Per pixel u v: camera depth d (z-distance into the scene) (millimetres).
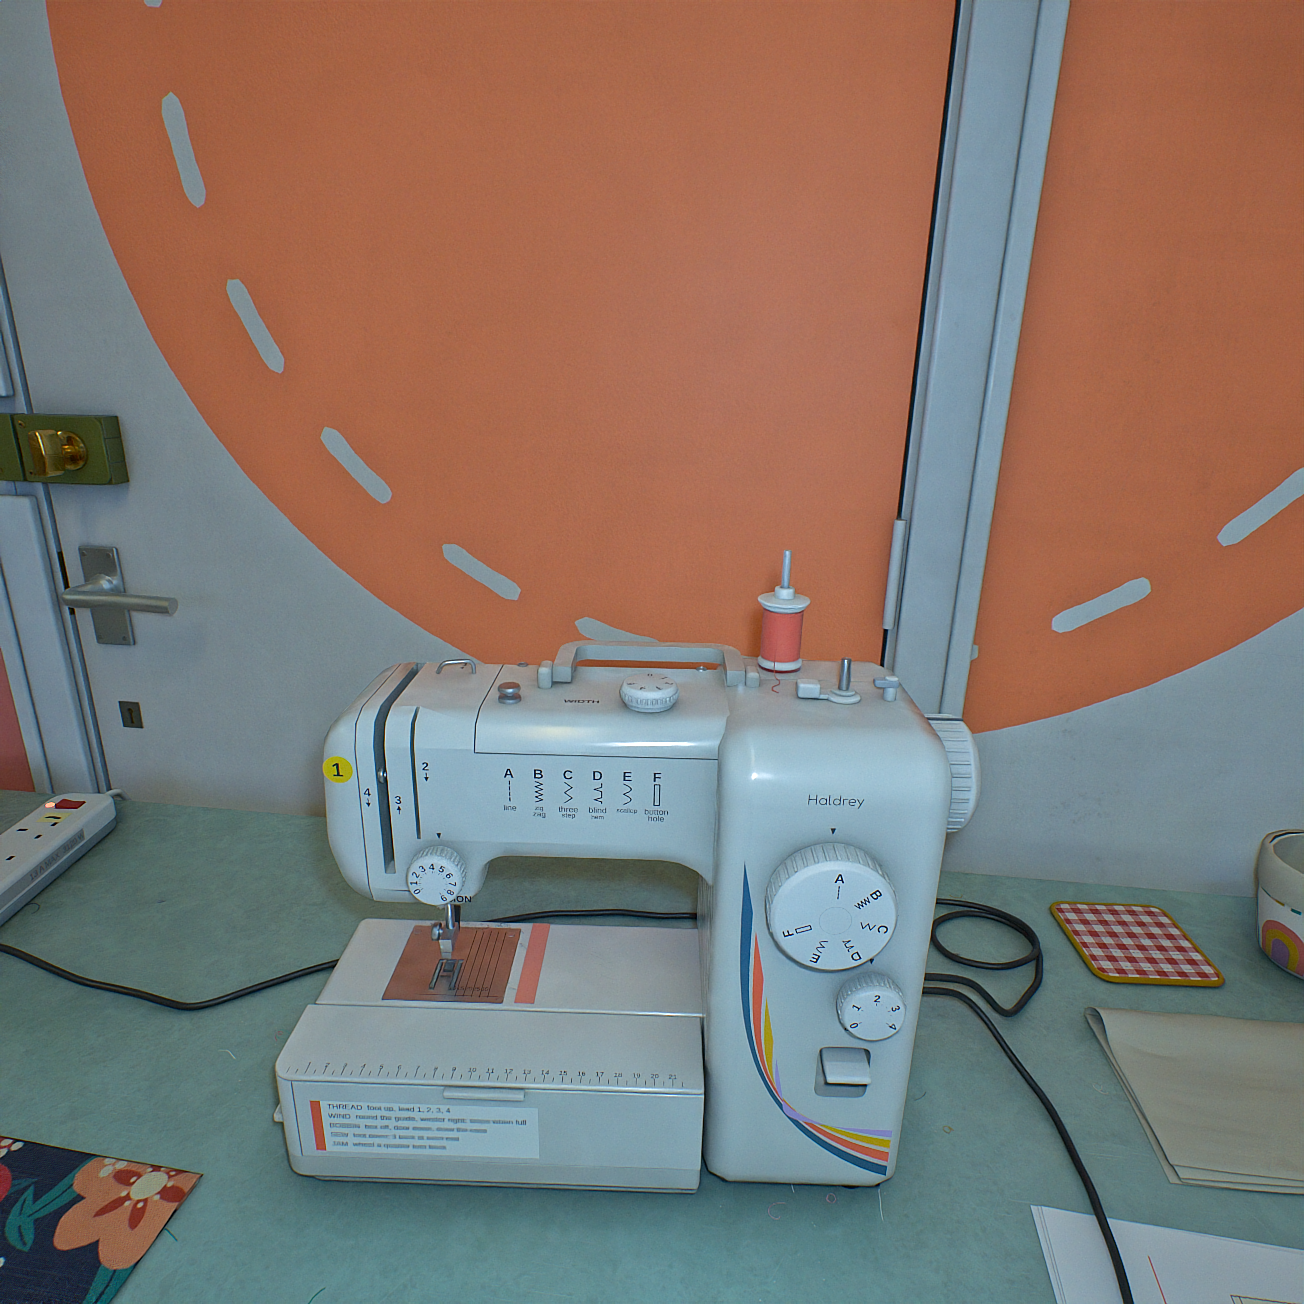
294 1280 440
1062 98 639
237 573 859
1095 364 693
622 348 741
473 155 707
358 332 766
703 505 775
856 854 394
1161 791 801
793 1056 447
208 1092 551
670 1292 437
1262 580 729
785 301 712
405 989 520
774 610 477
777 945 425
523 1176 474
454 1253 454
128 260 773
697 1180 472
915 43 643
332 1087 457
